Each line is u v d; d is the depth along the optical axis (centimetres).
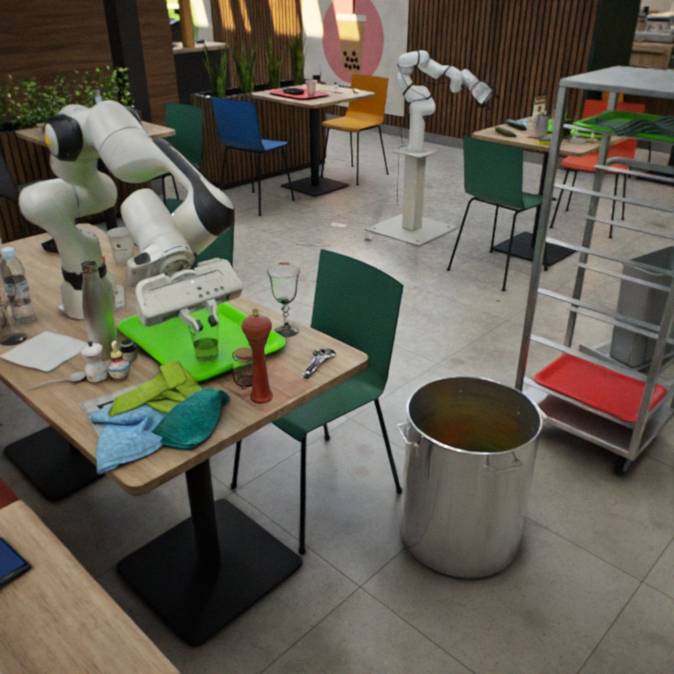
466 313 357.9
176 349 176.5
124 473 134.2
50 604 75.5
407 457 200.3
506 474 184.9
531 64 593.6
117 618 73.9
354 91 524.0
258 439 263.6
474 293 379.6
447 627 188.8
